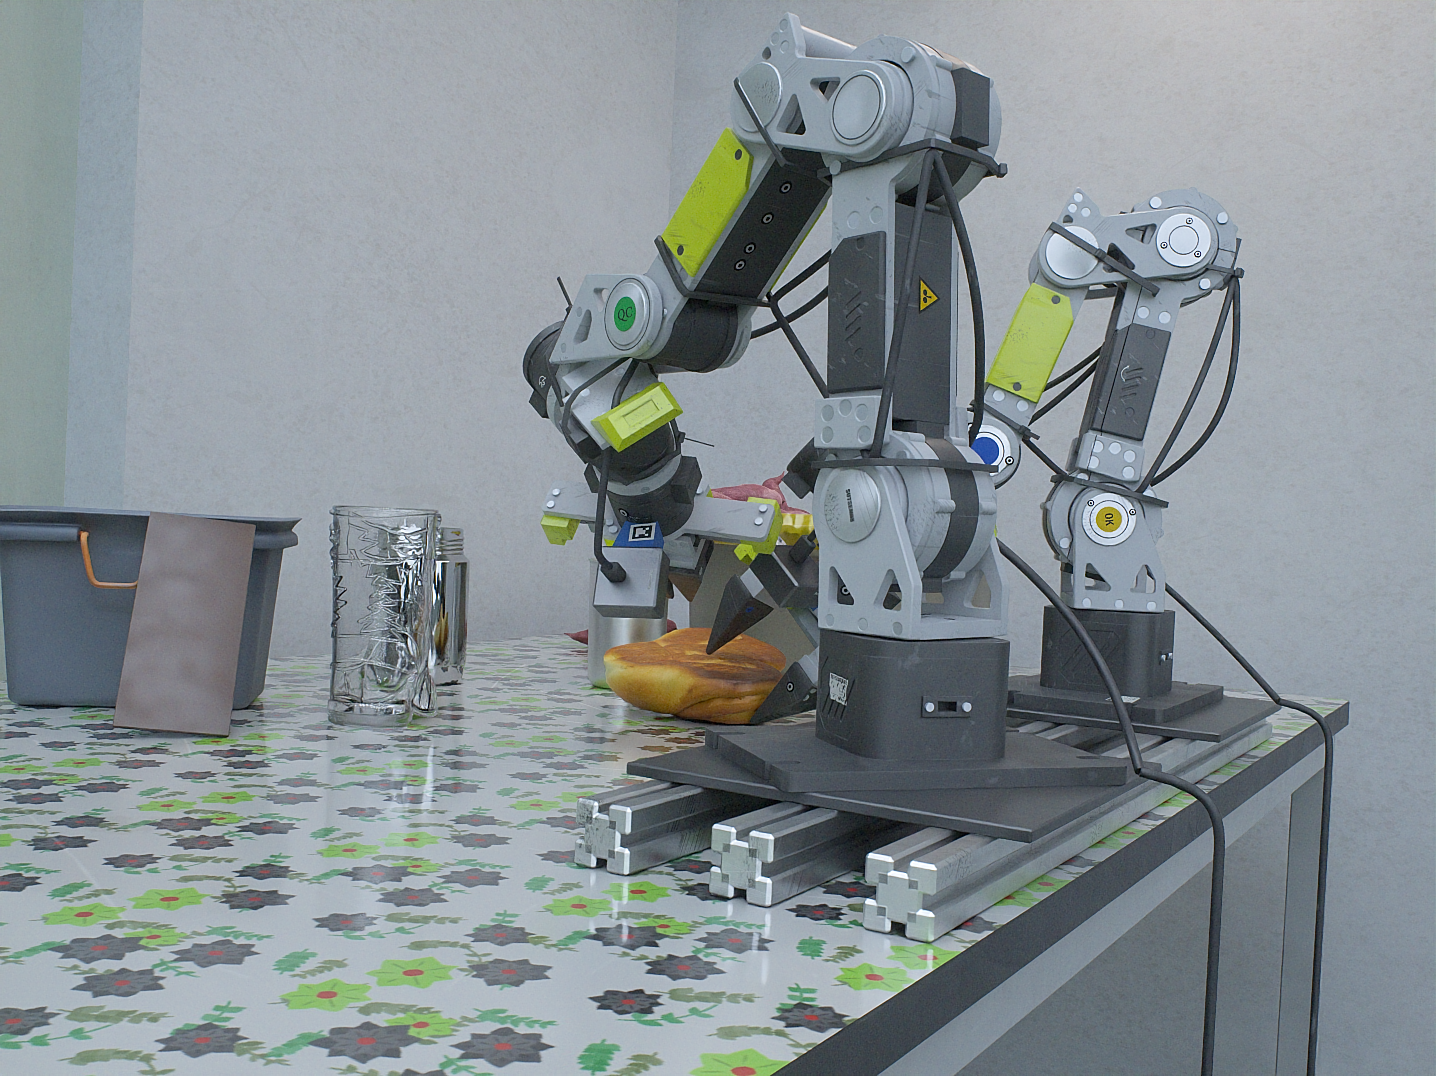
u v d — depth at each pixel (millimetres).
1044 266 961
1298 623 1506
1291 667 1510
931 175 691
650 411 816
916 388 702
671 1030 428
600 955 496
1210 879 1556
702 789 651
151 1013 421
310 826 666
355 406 1525
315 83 1458
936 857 537
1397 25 1456
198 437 1361
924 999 490
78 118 1346
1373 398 1466
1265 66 1531
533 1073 391
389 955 485
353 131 1504
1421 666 1438
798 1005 454
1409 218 1448
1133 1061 1602
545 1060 400
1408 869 1443
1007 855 592
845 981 480
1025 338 969
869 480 676
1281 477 1518
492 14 1672
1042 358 968
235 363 1393
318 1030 414
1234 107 1549
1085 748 925
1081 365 1074
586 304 848
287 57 1427
